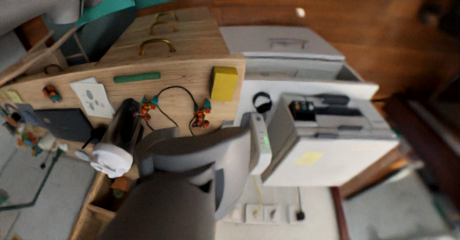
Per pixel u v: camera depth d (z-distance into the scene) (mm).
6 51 1272
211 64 306
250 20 672
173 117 467
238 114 522
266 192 509
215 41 404
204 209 73
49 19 268
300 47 414
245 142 120
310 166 296
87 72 465
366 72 342
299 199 389
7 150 1321
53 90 595
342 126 198
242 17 685
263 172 469
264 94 401
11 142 1360
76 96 569
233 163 112
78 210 805
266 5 566
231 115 374
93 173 956
